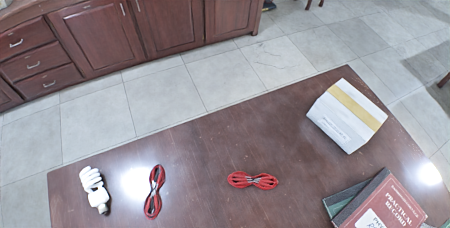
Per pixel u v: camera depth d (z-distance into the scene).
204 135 0.729
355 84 0.878
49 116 1.744
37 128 1.678
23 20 1.248
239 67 2.114
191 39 2.031
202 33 2.033
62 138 1.644
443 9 3.217
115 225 0.571
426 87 2.104
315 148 0.719
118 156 0.678
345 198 0.621
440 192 0.640
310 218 0.602
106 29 1.592
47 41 1.443
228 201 0.621
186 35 1.971
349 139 0.669
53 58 1.564
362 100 0.697
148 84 1.961
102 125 1.723
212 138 0.724
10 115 1.729
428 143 1.743
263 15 2.585
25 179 1.448
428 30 2.715
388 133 0.760
